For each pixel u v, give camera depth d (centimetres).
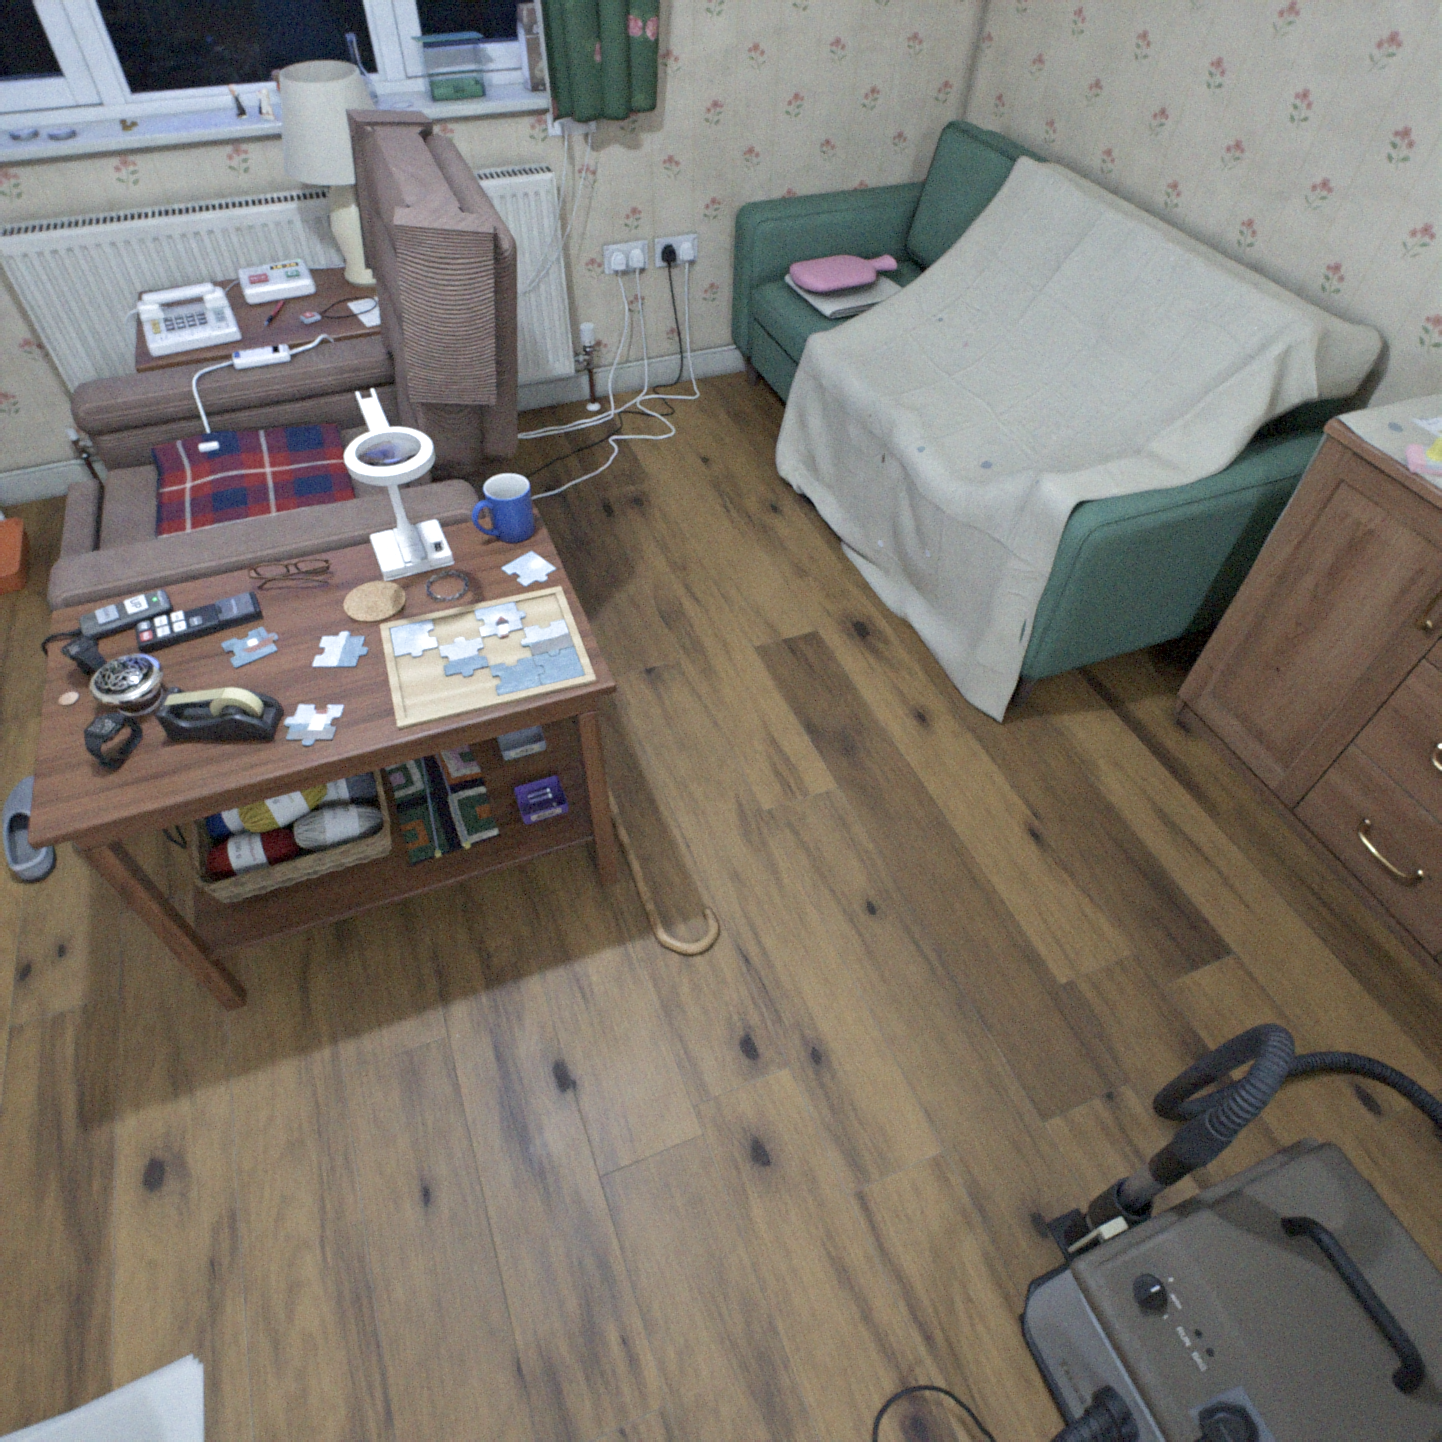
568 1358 133.7
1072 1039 168.0
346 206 218.8
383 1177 149.3
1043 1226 147.1
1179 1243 106.2
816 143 283.2
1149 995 174.1
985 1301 139.9
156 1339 133.5
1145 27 224.6
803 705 221.8
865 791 204.9
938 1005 171.8
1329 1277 104.1
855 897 186.8
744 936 180.3
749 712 219.8
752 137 274.7
